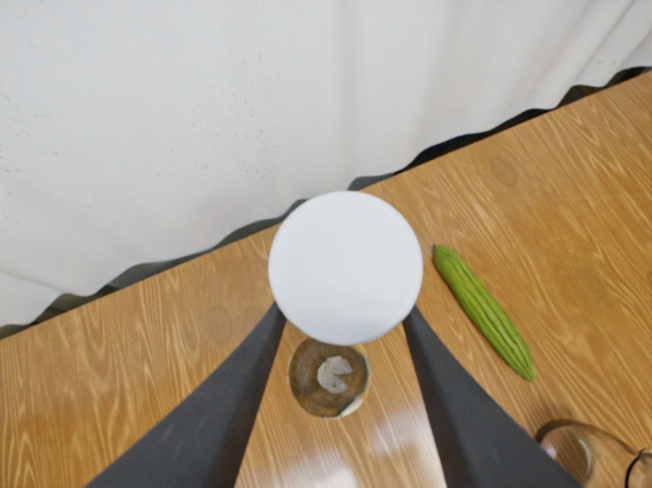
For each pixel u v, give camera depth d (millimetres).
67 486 423
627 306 441
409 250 140
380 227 141
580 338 433
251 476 411
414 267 140
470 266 475
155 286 502
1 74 214
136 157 317
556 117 544
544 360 428
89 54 231
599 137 526
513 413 411
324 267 141
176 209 404
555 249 474
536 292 456
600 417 402
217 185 415
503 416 85
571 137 530
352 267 141
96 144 285
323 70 309
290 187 490
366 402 429
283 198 494
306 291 141
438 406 96
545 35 399
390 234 141
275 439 423
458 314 455
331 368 437
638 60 553
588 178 505
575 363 424
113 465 71
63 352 480
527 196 503
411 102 402
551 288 457
